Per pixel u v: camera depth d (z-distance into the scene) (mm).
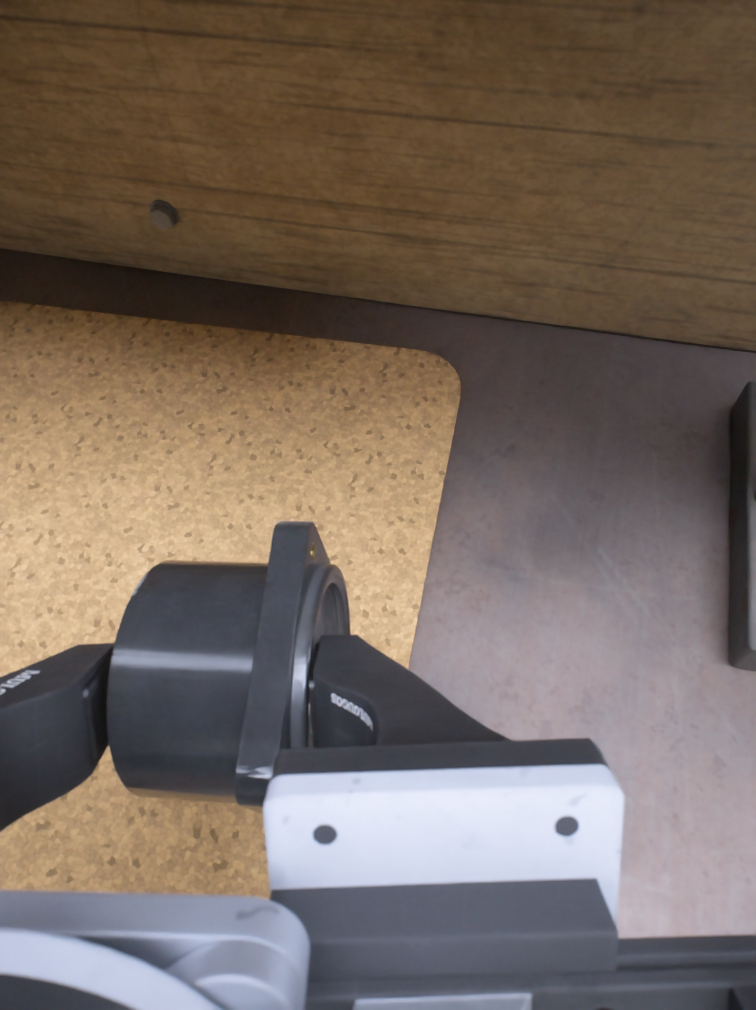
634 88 257
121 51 291
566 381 342
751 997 79
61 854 246
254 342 361
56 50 298
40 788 138
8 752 132
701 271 313
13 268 401
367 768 90
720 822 243
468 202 311
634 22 240
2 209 382
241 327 370
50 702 136
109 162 339
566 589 288
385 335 362
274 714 140
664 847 240
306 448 326
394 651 276
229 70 287
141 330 369
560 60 255
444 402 335
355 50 269
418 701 127
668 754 255
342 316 371
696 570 290
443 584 292
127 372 355
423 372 345
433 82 272
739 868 236
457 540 302
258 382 347
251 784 135
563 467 317
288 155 313
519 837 87
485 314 363
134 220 366
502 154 289
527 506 308
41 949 61
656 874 236
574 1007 81
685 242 303
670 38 241
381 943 81
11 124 335
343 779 88
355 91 282
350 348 355
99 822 250
